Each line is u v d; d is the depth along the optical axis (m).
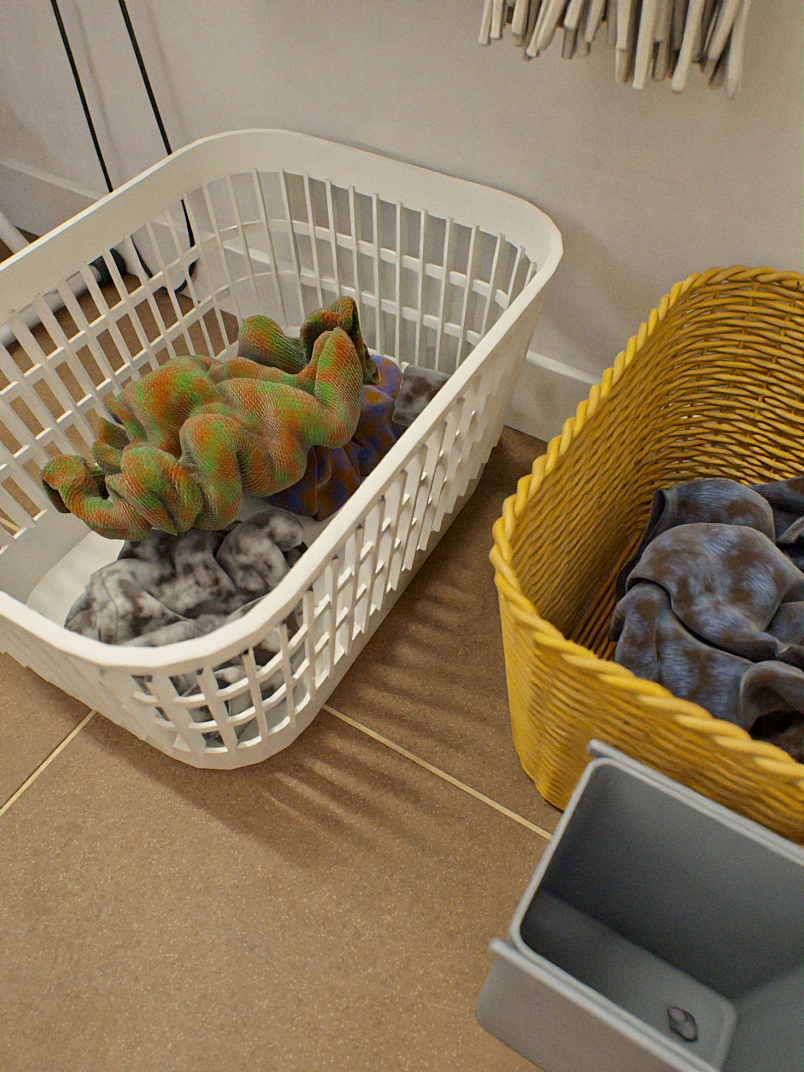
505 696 0.686
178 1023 0.537
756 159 0.583
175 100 0.838
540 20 0.501
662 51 0.481
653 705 0.391
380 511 0.527
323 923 0.575
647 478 0.738
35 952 0.564
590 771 0.396
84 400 0.736
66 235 0.664
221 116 0.819
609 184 0.653
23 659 0.596
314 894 0.587
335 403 0.641
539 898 0.581
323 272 0.896
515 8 0.504
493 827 0.617
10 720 0.672
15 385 0.668
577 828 0.476
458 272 0.796
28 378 0.676
